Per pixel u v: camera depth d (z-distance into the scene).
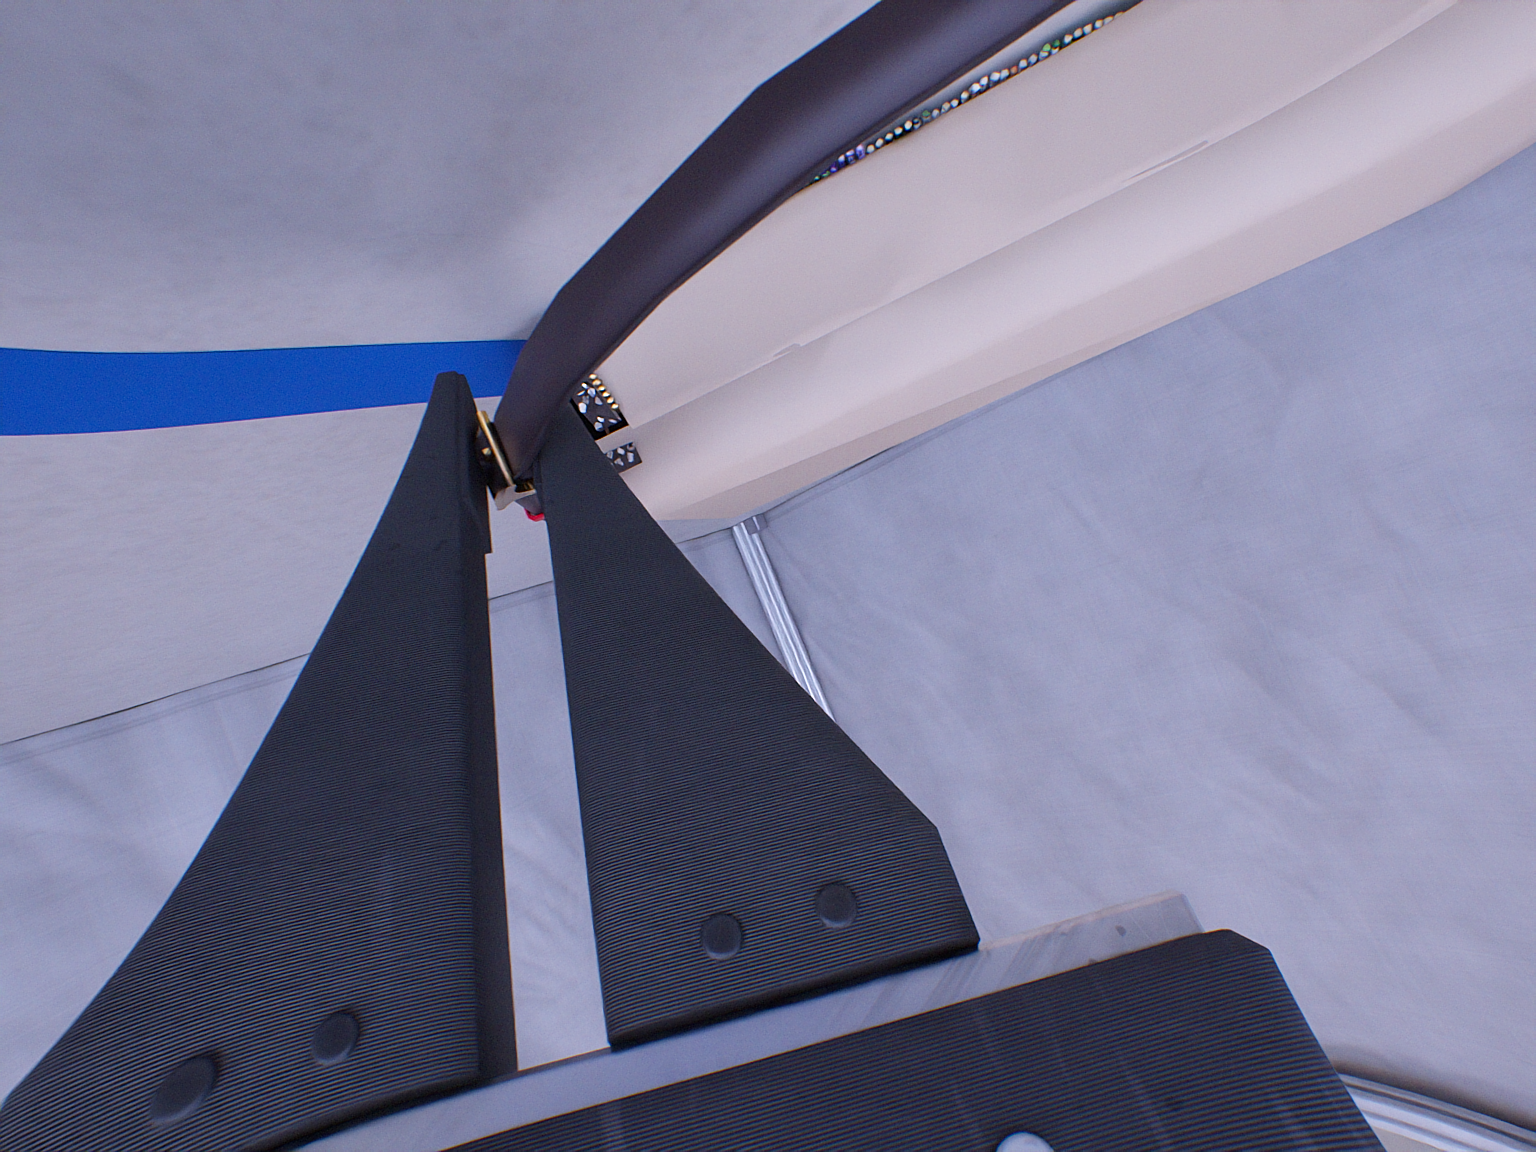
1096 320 0.215
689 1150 0.073
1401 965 0.666
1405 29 0.163
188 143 0.118
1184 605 0.701
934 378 0.202
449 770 0.100
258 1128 0.078
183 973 0.086
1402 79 0.163
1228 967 0.082
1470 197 0.542
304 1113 0.078
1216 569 0.677
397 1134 0.081
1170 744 0.733
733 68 0.148
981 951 0.090
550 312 0.103
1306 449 0.612
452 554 0.122
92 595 0.288
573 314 0.099
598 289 0.094
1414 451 0.574
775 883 0.090
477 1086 0.084
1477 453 0.559
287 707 0.106
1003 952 0.090
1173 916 0.092
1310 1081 0.077
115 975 0.087
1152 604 0.717
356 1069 0.080
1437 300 0.554
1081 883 0.821
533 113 0.139
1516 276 0.538
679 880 0.091
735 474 0.221
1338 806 0.661
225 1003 0.084
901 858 0.091
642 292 0.090
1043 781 0.819
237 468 0.232
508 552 0.536
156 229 0.131
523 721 0.720
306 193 0.135
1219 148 0.170
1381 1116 0.683
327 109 0.120
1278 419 0.619
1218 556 0.673
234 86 0.112
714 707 0.104
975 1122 0.074
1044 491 0.748
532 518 0.173
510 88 0.131
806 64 0.073
